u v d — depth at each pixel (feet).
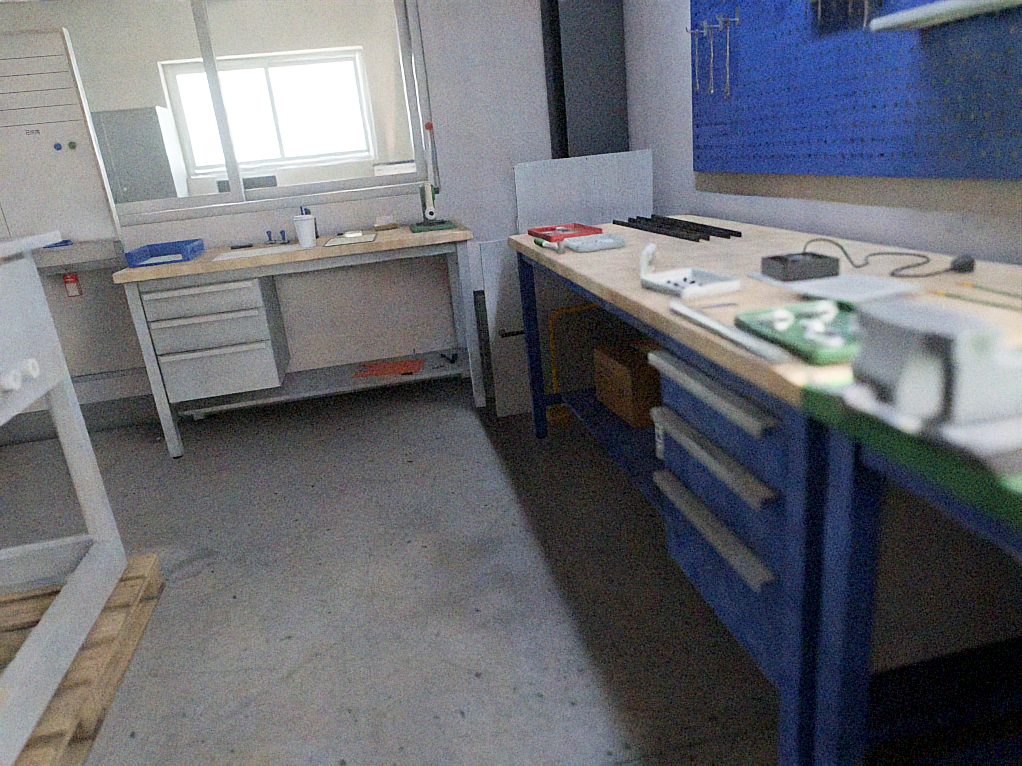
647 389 8.332
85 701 5.270
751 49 7.408
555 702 5.235
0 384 5.232
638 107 10.757
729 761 4.601
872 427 2.683
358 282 12.252
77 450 6.434
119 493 9.591
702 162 8.853
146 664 6.118
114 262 11.026
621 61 10.972
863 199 6.220
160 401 10.273
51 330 6.170
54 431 11.974
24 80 10.060
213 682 5.815
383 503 8.539
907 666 4.431
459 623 6.223
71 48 10.158
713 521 4.400
